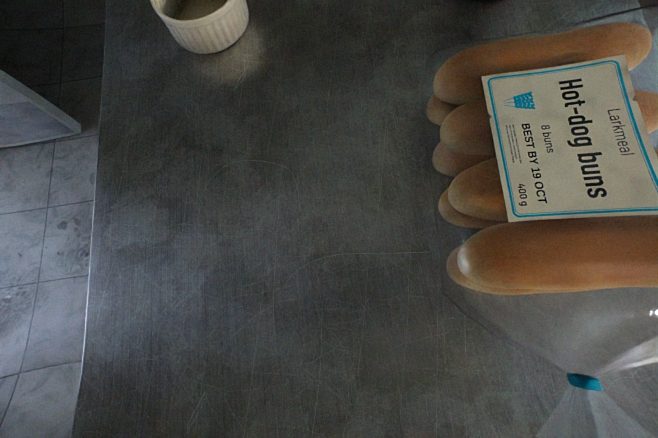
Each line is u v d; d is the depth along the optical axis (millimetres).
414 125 400
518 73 304
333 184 390
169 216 400
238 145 417
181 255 385
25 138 1506
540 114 290
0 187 1507
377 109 411
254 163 408
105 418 345
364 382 330
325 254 368
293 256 371
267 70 443
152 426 339
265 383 339
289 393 334
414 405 320
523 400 312
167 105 444
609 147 275
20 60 1695
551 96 293
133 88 458
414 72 420
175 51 468
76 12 1753
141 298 376
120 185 418
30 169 1520
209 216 395
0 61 1699
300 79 434
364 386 329
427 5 446
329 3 463
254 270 371
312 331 348
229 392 340
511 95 299
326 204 384
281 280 365
